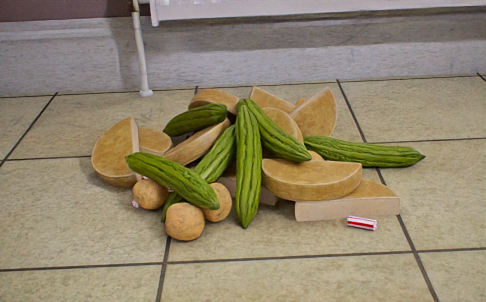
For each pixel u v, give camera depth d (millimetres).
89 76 1255
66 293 667
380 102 1139
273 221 781
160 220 795
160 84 1266
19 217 817
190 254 723
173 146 1001
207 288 664
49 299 659
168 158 883
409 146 964
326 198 762
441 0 1127
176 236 735
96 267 708
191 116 952
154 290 665
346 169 784
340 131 1027
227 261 708
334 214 776
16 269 711
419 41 1235
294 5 1126
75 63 1242
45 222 803
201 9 1126
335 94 1187
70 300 656
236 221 785
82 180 906
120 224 791
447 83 1217
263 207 814
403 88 1202
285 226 770
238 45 1232
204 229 771
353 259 701
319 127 923
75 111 1164
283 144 805
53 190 882
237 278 678
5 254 740
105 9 1214
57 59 1238
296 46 1235
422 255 702
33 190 884
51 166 953
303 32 1225
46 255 734
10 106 1204
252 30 1221
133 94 1236
